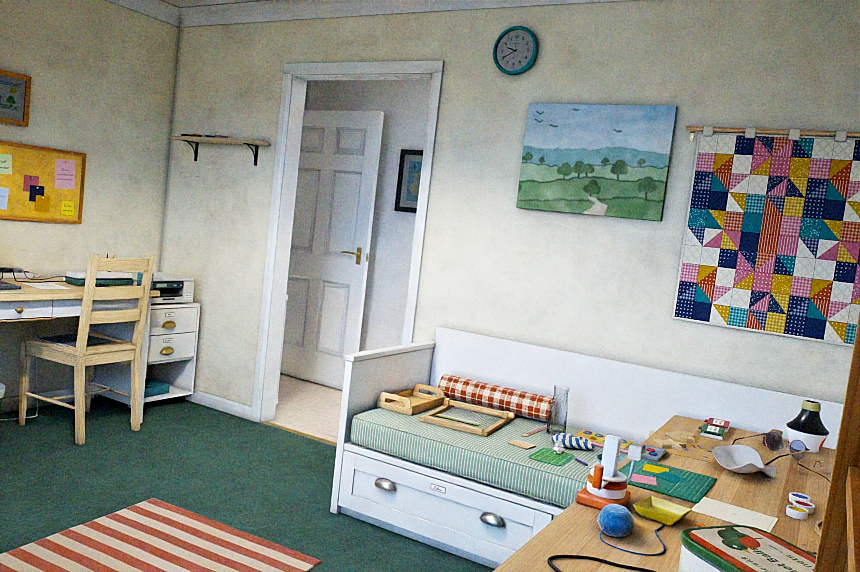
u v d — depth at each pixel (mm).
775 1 2790
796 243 2761
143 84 4301
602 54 3140
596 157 3135
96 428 3754
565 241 3246
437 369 3546
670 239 3015
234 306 4285
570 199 3199
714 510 1451
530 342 3343
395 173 5167
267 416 4244
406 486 2853
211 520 2816
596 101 3159
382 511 2904
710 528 964
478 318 3475
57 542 2492
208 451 3608
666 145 2985
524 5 3311
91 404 4161
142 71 4281
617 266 3131
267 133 4123
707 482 1623
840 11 2679
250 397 4237
